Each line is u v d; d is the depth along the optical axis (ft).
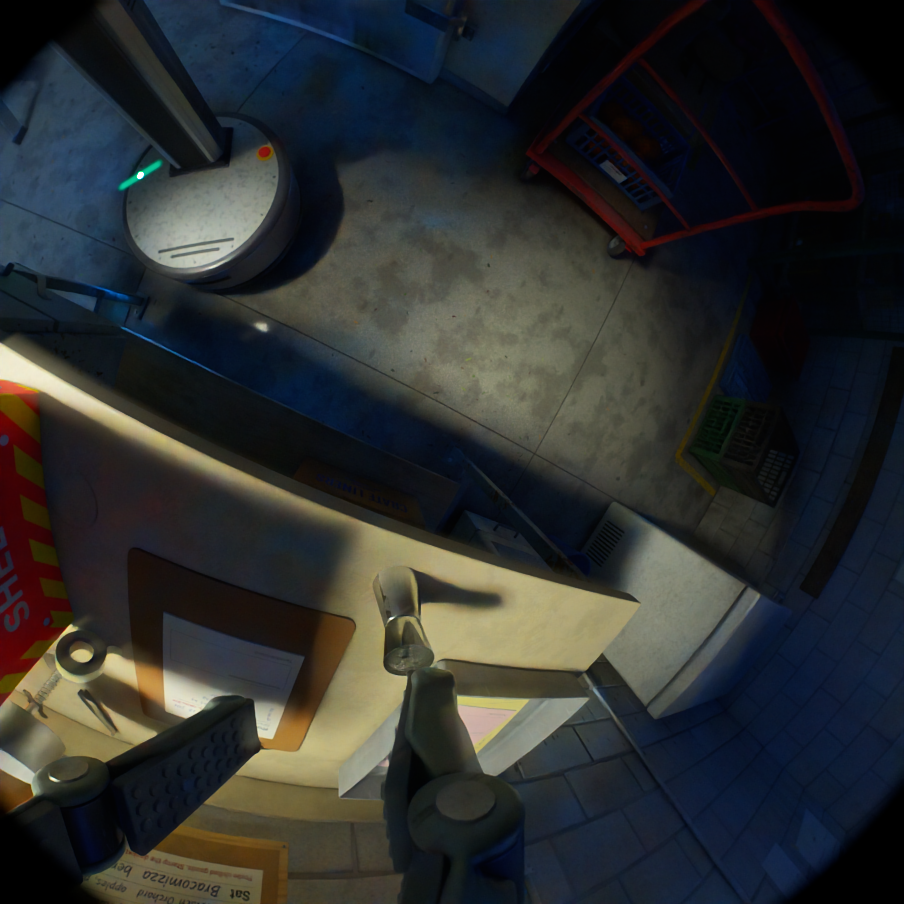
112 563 0.641
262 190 1.975
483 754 1.376
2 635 0.338
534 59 1.891
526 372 3.921
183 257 1.966
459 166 2.967
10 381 0.429
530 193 3.238
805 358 4.540
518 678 1.083
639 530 4.115
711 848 1.142
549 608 1.074
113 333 1.206
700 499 5.730
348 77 2.299
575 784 1.832
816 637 2.931
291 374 3.262
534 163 2.755
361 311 3.254
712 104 2.786
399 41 1.940
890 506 2.527
